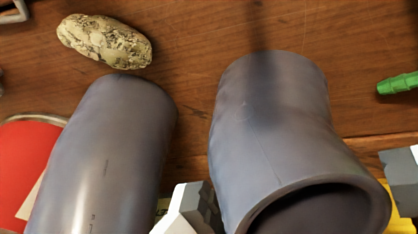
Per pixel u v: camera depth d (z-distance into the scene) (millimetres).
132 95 194
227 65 189
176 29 177
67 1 177
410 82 169
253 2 161
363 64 176
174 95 212
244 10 164
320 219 158
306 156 121
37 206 167
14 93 234
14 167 212
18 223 194
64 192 161
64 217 157
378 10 155
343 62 176
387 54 170
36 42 199
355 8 156
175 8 169
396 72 176
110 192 163
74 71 211
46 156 221
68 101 232
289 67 167
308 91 159
